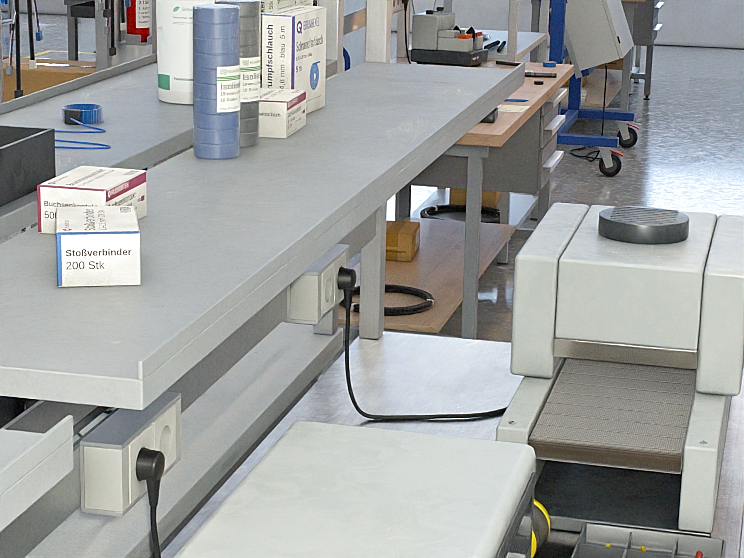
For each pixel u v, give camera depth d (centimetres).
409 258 666.4
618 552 227.7
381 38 312.9
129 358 137.1
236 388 296.9
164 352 136.1
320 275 265.9
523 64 305.4
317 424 172.3
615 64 1243.8
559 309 256.0
